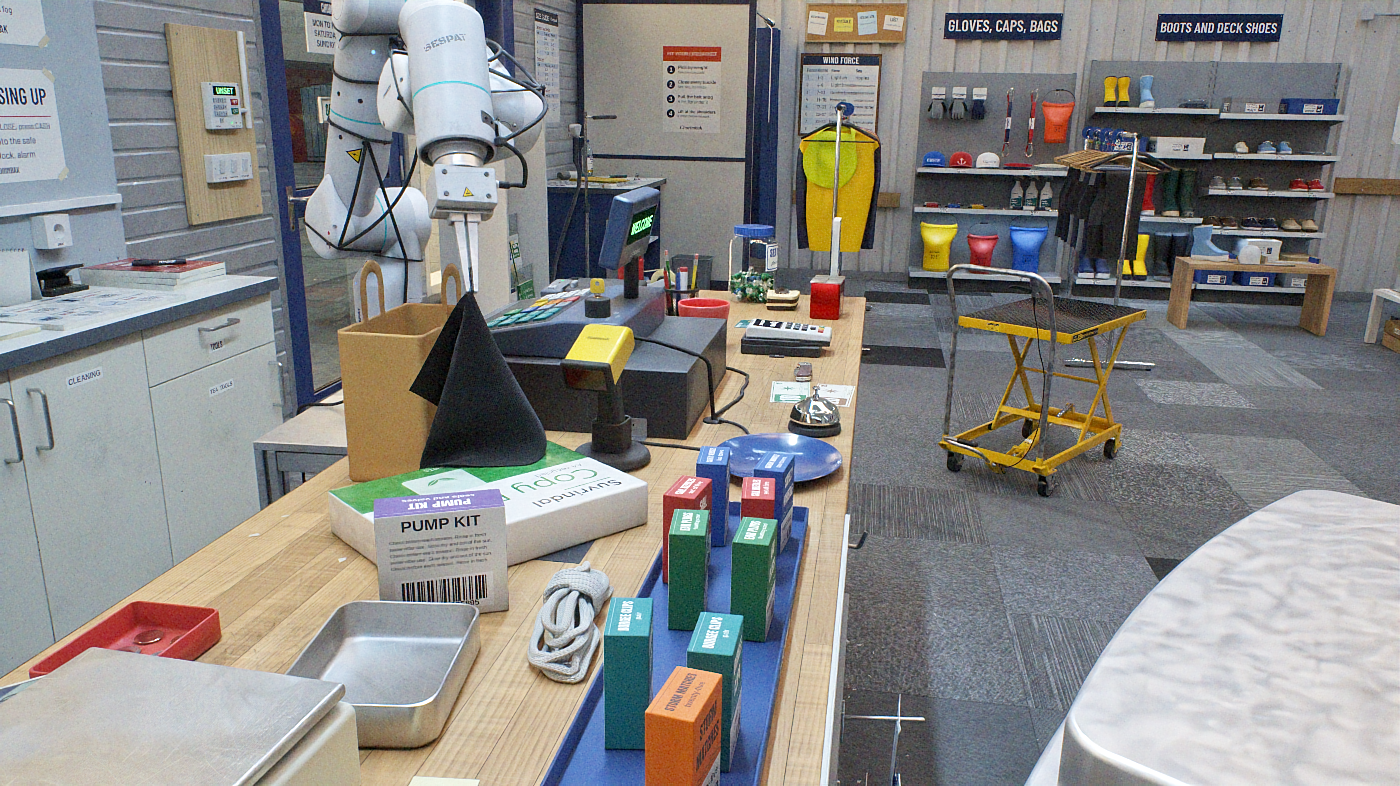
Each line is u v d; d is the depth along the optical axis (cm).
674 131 748.0
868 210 603.7
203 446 275.2
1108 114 811.6
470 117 125.9
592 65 745.0
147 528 255.5
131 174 309.2
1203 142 780.5
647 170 759.1
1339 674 82.6
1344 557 104.6
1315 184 780.6
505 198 506.6
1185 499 391.0
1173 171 801.4
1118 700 78.4
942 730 242.3
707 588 106.1
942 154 827.3
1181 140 782.3
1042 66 818.1
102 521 240.1
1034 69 819.7
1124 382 560.1
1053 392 537.4
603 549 115.7
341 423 192.0
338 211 178.5
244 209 362.4
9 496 213.4
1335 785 68.8
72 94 282.4
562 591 97.1
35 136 270.7
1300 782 69.1
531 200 569.3
